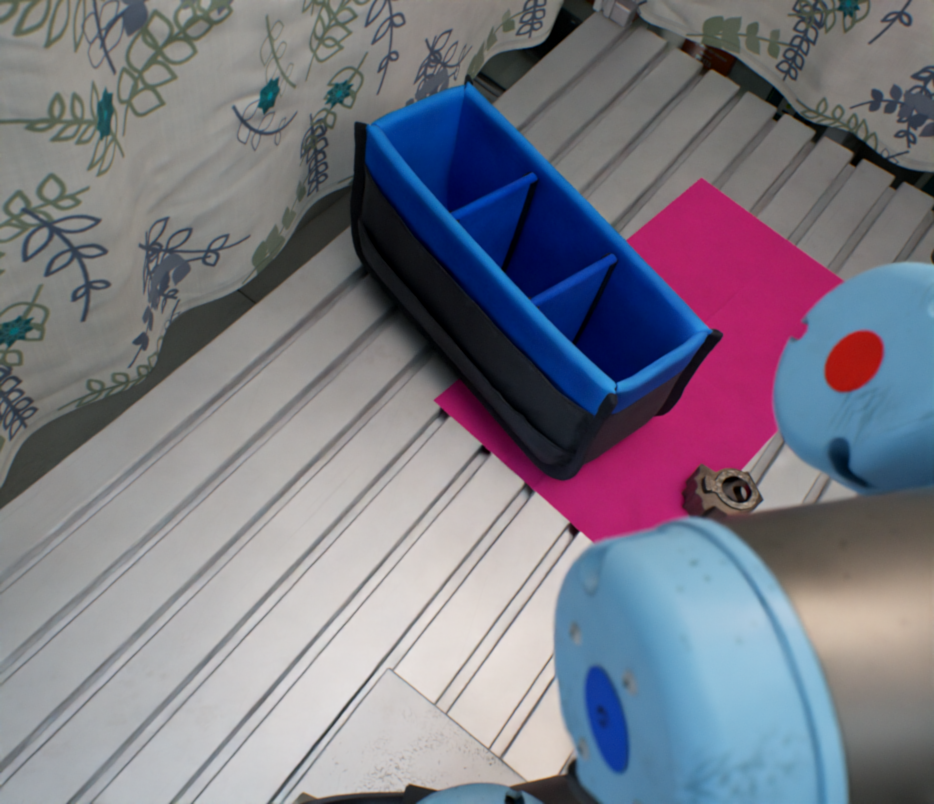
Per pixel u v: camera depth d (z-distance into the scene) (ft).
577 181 2.862
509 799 1.286
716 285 2.749
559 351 2.008
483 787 1.250
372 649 2.037
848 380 0.857
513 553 2.208
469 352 2.271
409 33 2.411
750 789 0.467
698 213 2.882
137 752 1.867
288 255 5.509
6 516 2.048
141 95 1.803
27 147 1.587
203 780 1.895
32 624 1.948
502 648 2.089
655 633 0.490
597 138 2.970
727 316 2.696
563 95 3.099
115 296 1.976
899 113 3.045
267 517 2.186
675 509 2.346
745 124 3.119
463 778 1.899
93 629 1.962
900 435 0.800
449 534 2.203
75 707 1.922
